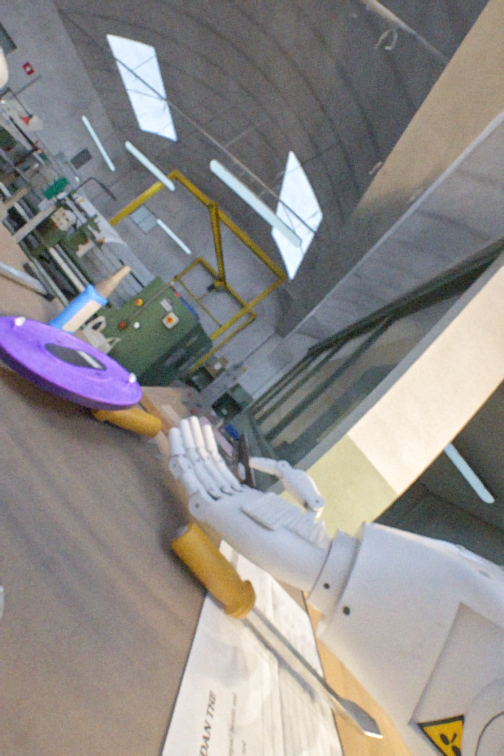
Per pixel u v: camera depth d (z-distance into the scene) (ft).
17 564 0.254
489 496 7.677
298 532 0.491
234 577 0.476
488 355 2.539
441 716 0.280
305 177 12.720
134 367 8.036
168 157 23.883
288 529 0.500
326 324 20.863
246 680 0.372
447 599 0.324
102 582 0.325
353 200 9.360
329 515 2.429
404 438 2.480
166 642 0.327
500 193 5.664
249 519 0.503
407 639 0.327
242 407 23.058
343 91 7.805
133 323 8.125
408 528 12.330
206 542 0.498
